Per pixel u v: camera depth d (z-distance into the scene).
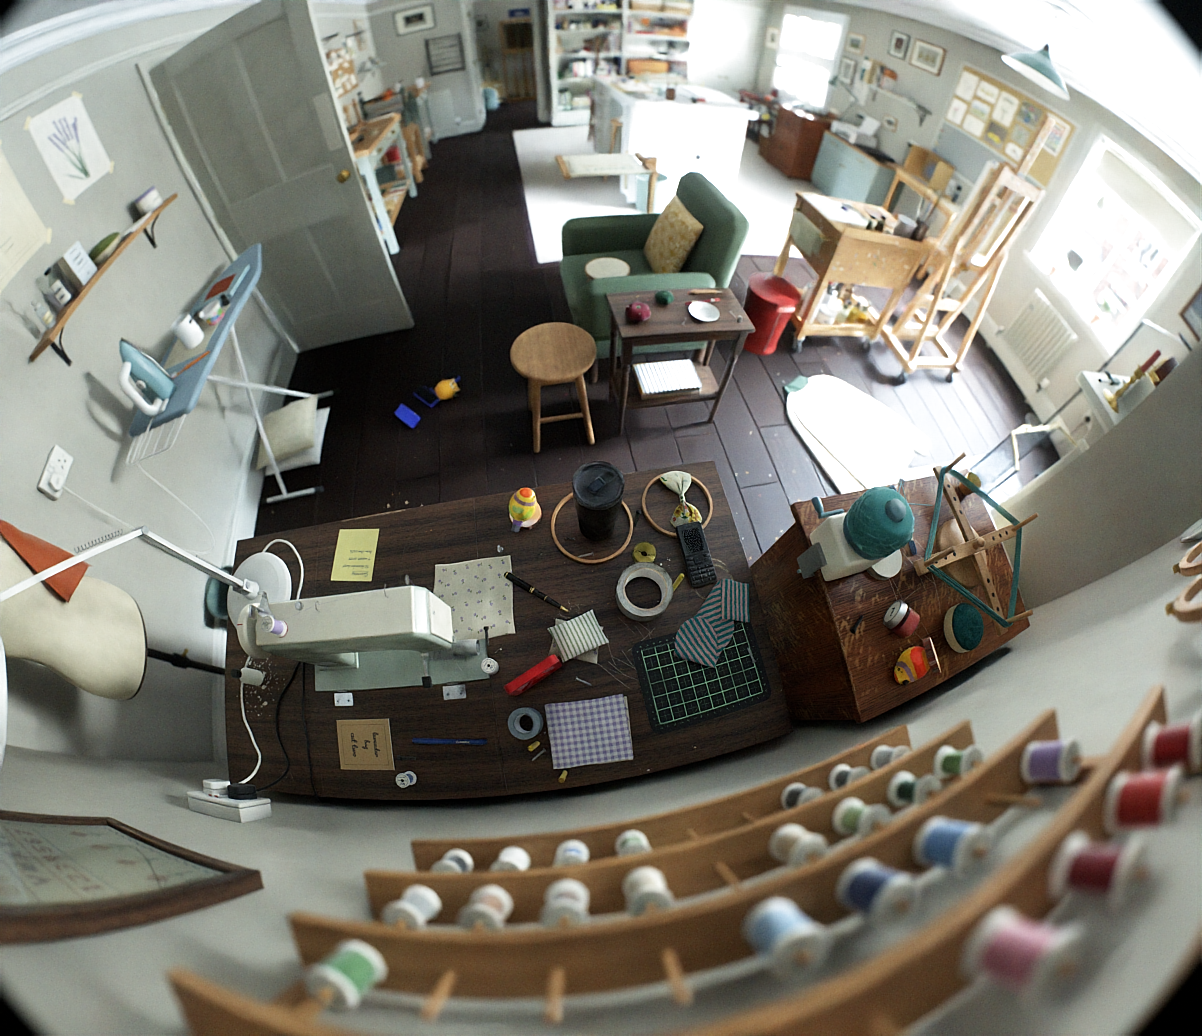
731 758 0.716
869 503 0.527
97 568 0.756
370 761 0.651
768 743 0.753
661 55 3.474
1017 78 0.881
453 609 0.787
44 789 0.184
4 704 0.116
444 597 0.795
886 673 0.566
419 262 2.611
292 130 1.071
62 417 0.624
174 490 1.186
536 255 2.567
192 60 0.542
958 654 0.567
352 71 2.436
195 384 0.958
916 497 0.711
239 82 0.755
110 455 0.850
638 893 0.182
